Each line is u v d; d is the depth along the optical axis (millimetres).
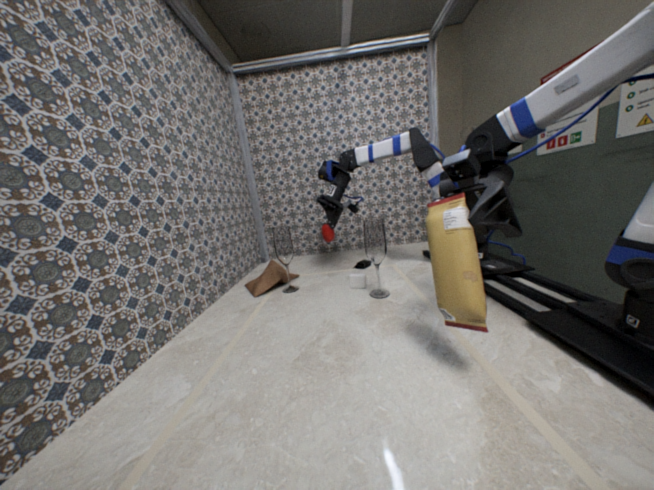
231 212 867
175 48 642
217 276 720
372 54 973
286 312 567
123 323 404
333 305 573
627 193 1265
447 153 2860
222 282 746
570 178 1567
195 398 334
